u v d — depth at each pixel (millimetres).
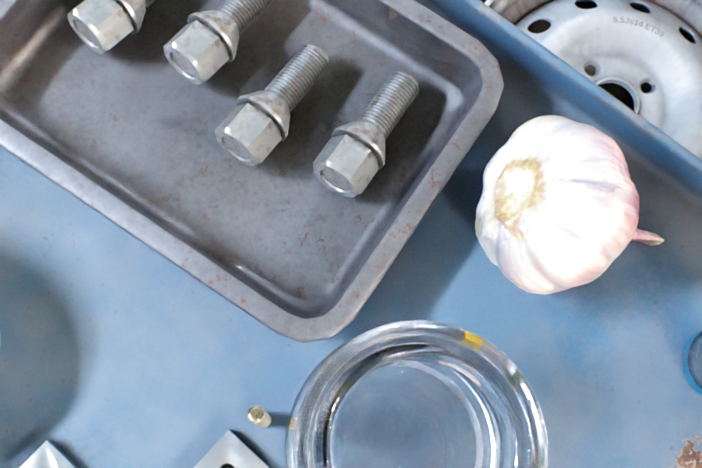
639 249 334
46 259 324
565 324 327
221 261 322
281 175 333
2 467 308
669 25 1155
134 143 333
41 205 328
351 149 313
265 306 301
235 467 307
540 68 337
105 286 323
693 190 337
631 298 330
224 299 323
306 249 327
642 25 1145
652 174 340
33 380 315
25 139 311
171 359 318
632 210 290
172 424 313
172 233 310
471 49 325
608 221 284
